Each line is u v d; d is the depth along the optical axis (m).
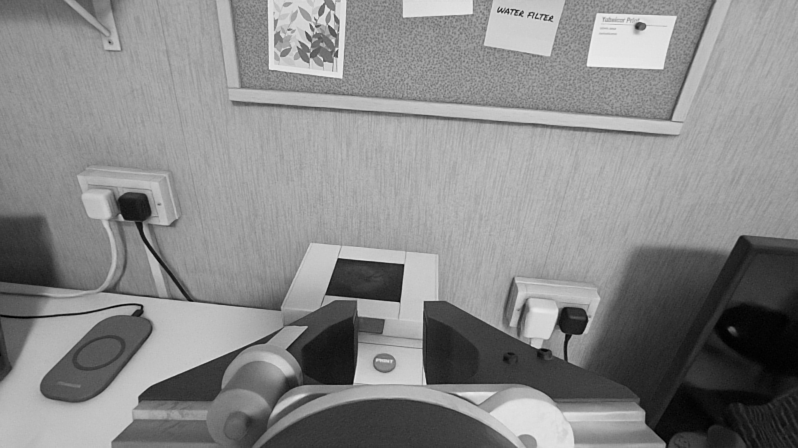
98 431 0.508
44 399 0.540
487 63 0.508
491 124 0.555
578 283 0.662
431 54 0.508
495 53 0.501
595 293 0.646
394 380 0.447
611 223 0.611
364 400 0.064
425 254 0.600
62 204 0.677
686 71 0.493
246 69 0.535
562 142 0.559
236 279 0.724
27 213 0.692
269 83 0.541
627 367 0.749
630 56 0.487
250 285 0.728
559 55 0.496
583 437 0.085
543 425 0.070
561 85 0.513
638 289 0.664
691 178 0.568
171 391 0.096
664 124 0.519
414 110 0.537
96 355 0.591
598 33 0.480
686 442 0.565
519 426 0.070
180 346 0.627
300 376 0.091
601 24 0.475
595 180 0.581
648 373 0.752
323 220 0.650
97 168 0.623
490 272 0.672
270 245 0.682
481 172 0.589
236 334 0.653
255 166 0.614
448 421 0.060
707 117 0.527
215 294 0.745
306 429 0.060
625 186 0.581
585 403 0.094
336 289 0.636
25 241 0.722
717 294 0.453
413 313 0.497
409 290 0.532
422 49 0.506
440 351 0.147
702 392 0.516
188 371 0.106
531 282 0.658
